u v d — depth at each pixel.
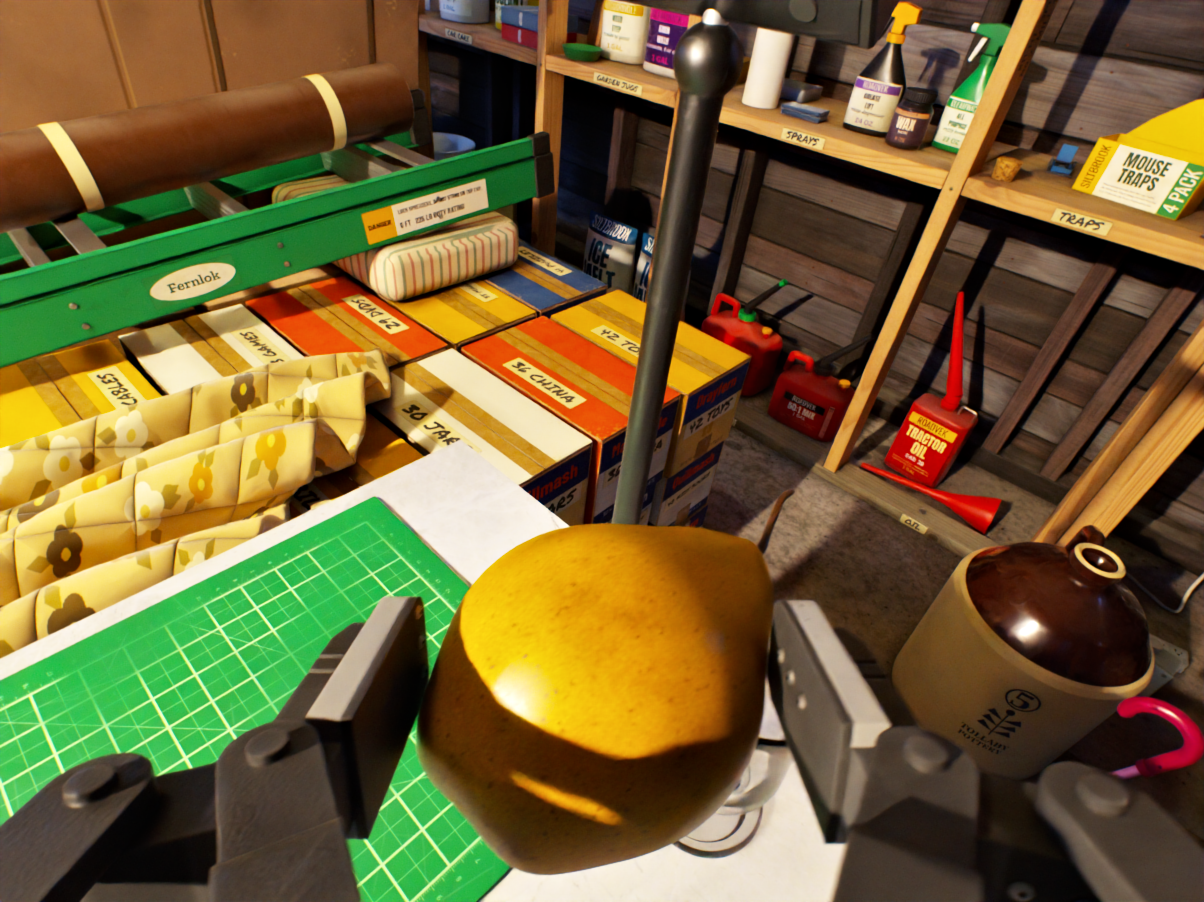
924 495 1.921
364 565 0.498
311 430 0.773
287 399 0.847
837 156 1.516
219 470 0.722
